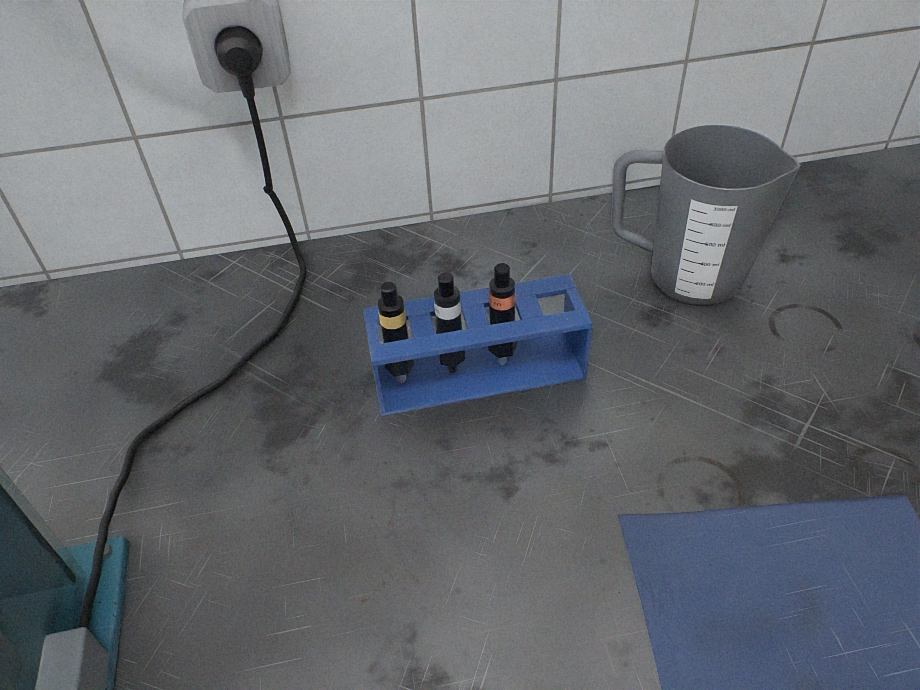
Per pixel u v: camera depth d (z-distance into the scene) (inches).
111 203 33.68
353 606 23.65
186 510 26.29
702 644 22.17
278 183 34.58
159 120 31.52
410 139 34.34
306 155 33.89
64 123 30.86
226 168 33.58
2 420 29.41
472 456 27.32
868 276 32.92
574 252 34.85
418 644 22.75
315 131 33.18
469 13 30.95
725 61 34.75
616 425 28.01
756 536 24.68
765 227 29.96
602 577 23.96
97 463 27.82
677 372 29.64
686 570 23.97
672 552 24.41
